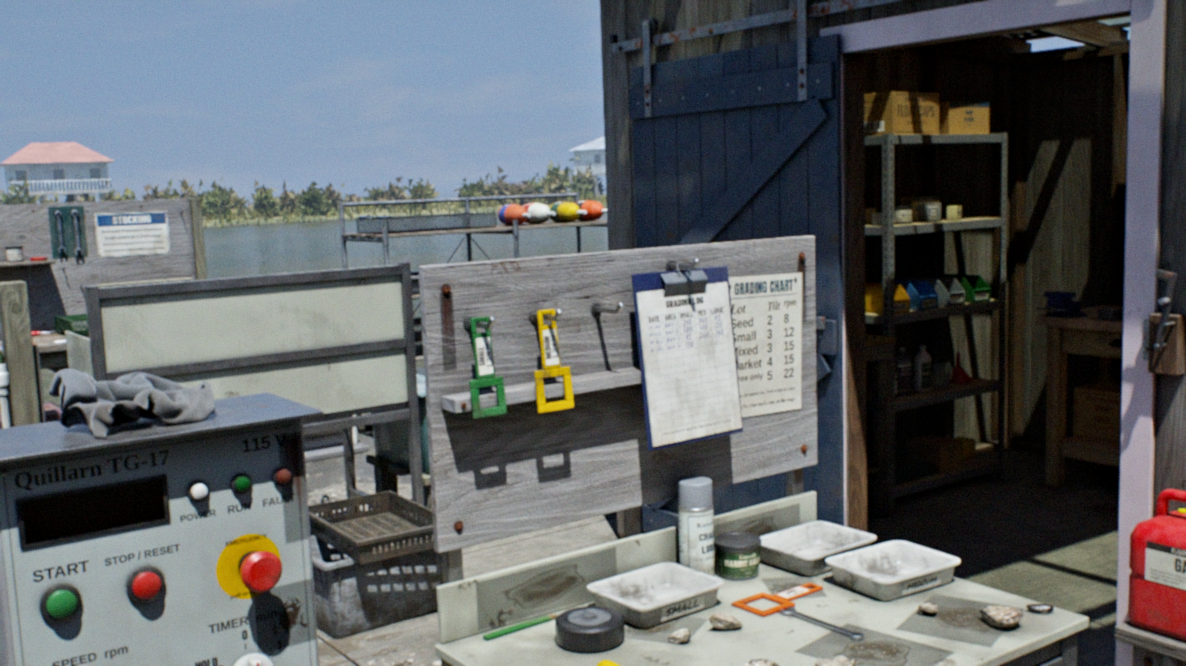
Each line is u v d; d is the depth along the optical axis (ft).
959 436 22.343
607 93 16.823
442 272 6.353
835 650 6.295
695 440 7.222
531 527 6.835
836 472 13.751
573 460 6.968
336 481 22.039
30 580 3.715
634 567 7.327
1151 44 10.301
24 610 3.713
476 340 6.346
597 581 7.168
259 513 4.133
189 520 3.991
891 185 18.130
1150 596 9.992
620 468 7.178
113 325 14.317
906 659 6.145
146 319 14.537
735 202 14.557
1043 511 18.478
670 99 15.348
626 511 17.536
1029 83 21.881
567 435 6.927
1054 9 11.009
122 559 3.874
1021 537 17.220
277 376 15.576
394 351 16.535
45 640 3.757
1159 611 9.939
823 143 13.371
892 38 12.560
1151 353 10.505
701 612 6.917
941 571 7.159
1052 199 21.752
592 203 27.902
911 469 19.382
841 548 7.533
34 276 22.334
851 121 13.385
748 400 7.744
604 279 6.985
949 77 21.270
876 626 6.607
